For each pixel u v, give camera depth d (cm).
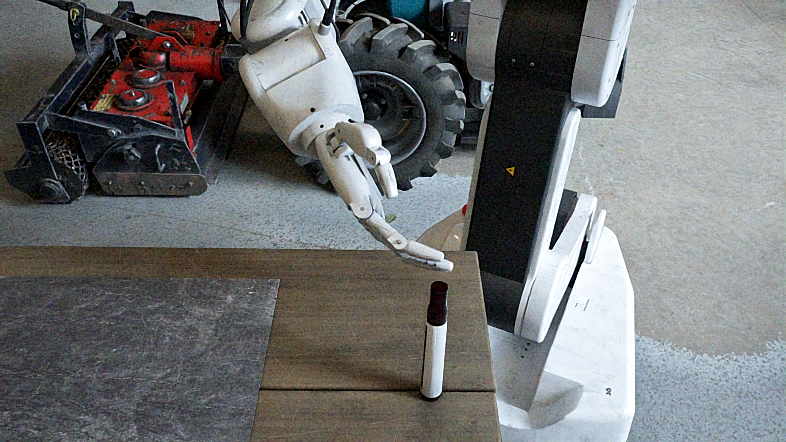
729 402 157.4
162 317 67.6
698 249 199.6
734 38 318.5
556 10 87.2
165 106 203.6
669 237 203.7
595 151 240.0
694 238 203.5
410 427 58.4
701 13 341.8
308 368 63.2
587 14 82.7
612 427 111.4
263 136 243.7
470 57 93.4
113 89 211.2
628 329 124.1
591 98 90.5
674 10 344.2
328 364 63.6
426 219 208.3
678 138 247.9
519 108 94.8
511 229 103.5
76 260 74.1
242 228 203.3
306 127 62.9
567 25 86.5
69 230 201.1
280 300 69.9
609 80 88.3
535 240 103.0
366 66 185.7
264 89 64.6
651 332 173.9
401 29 185.0
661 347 170.0
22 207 209.2
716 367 165.4
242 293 70.4
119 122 197.3
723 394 159.1
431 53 189.8
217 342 65.2
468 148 240.0
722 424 152.7
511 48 89.9
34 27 313.6
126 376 61.8
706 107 266.4
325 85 62.9
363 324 67.6
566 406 112.1
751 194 221.6
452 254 76.0
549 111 93.2
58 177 203.1
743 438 150.0
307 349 64.9
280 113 63.3
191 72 221.1
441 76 188.1
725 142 246.3
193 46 223.0
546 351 129.6
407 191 219.4
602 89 88.3
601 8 81.6
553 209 102.4
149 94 207.3
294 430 58.0
